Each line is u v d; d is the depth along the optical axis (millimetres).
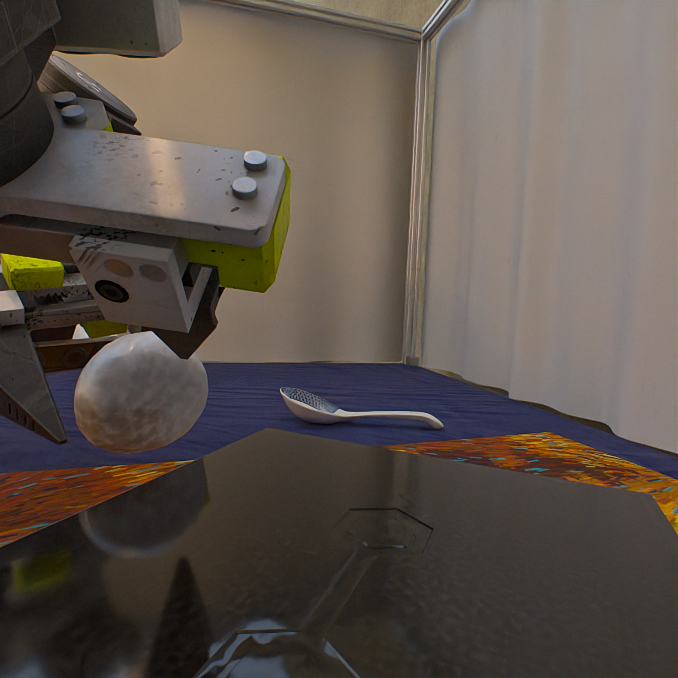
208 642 87
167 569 111
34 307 217
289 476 174
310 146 796
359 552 123
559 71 511
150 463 297
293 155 785
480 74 667
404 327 848
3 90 83
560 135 513
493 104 633
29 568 108
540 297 536
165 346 192
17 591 99
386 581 110
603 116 448
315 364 797
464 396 566
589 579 113
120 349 182
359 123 814
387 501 155
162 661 82
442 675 82
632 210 407
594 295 461
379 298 849
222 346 785
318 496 157
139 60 714
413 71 836
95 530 127
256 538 128
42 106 98
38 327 229
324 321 842
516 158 597
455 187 760
